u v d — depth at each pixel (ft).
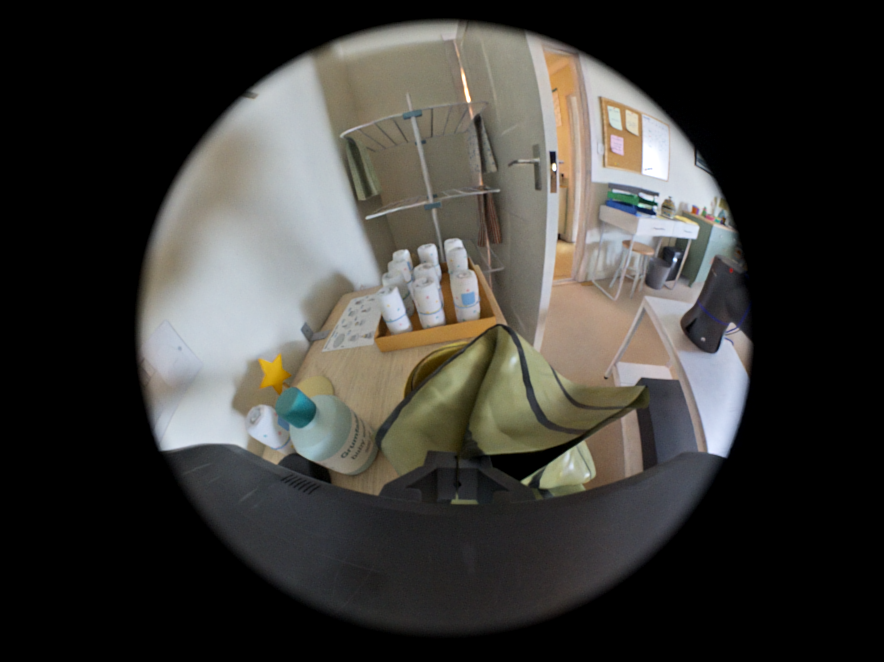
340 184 2.098
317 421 0.514
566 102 4.064
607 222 4.263
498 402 0.450
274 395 0.964
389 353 1.130
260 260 0.969
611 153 2.963
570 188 6.545
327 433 0.496
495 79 1.407
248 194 0.797
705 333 1.067
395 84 2.237
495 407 0.438
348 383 1.009
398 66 1.938
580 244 4.886
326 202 1.787
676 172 2.716
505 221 3.071
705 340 1.070
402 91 2.368
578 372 3.324
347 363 1.131
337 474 0.641
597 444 2.304
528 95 1.083
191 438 0.380
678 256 3.938
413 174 3.618
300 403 0.461
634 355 3.202
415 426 0.429
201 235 0.522
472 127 2.151
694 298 3.758
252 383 0.824
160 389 0.285
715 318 0.931
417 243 4.679
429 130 3.007
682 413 1.478
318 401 0.579
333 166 1.900
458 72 2.096
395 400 0.884
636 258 4.939
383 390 0.939
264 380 0.693
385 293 0.999
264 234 0.990
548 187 1.547
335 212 1.980
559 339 4.024
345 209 2.233
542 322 2.683
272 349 1.023
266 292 1.020
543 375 0.591
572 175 6.109
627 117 2.150
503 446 0.298
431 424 0.433
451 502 0.310
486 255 4.931
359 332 1.345
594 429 0.324
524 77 0.952
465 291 0.971
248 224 0.842
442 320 1.122
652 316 1.745
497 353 0.566
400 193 3.870
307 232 1.478
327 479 0.589
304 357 1.315
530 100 1.106
